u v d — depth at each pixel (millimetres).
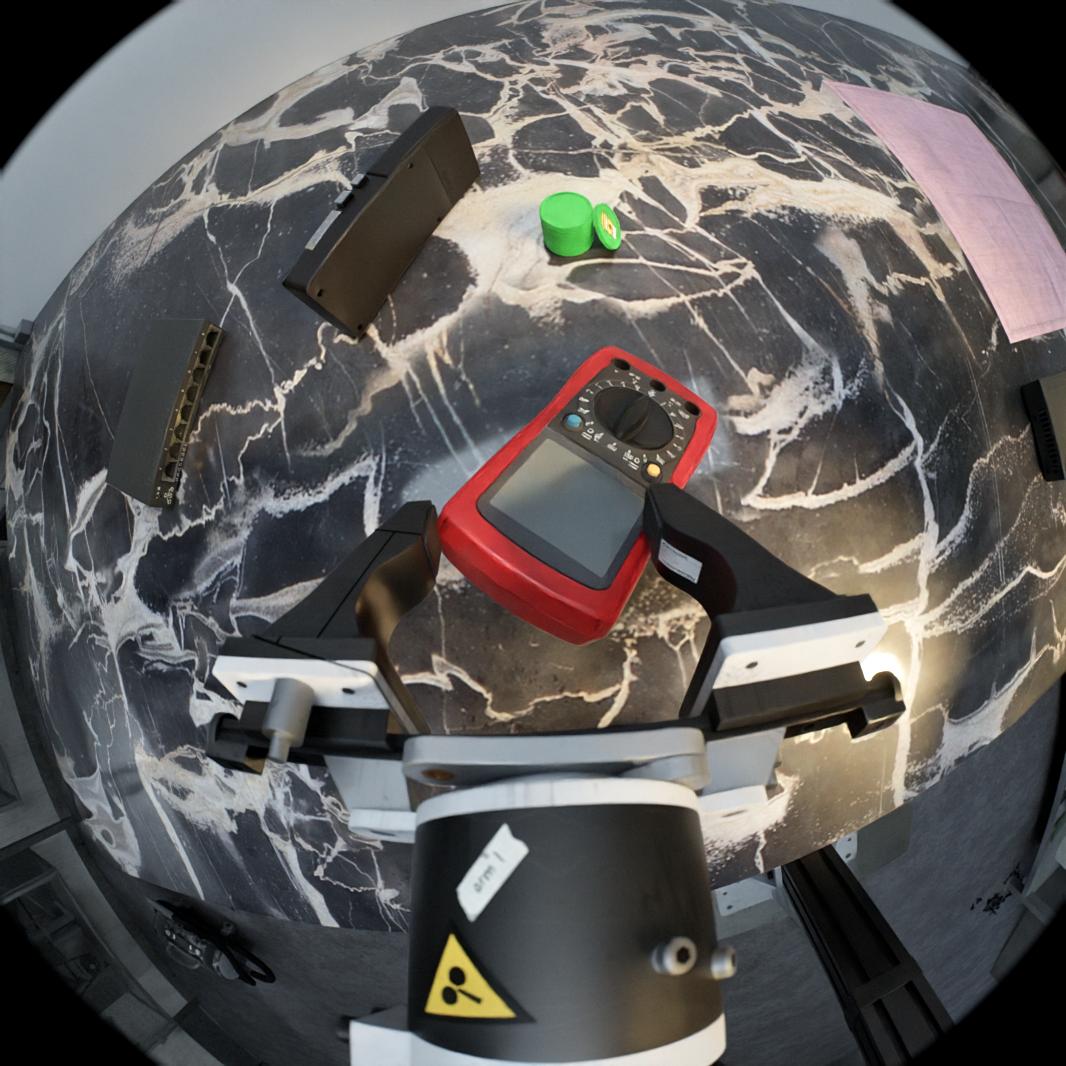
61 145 134
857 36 186
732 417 224
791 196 215
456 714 241
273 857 261
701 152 223
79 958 570
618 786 63
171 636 269
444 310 243
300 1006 1112
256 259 262
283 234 259
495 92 240
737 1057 868
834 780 214
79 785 305
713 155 221
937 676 205
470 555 145
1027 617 191
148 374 245
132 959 1054
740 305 222
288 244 258
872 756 210
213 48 162
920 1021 83
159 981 1106
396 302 246
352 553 130
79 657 292
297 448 254
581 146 233
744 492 223
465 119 243
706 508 134
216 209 272
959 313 199
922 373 206
